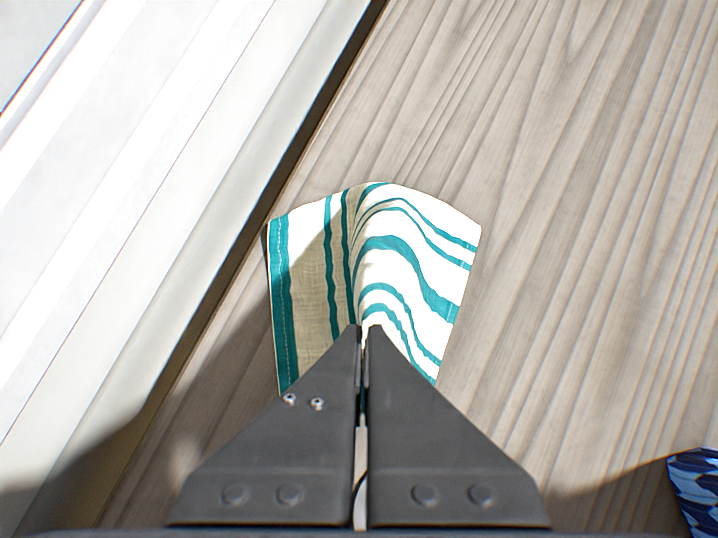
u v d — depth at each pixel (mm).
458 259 325
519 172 347
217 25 210
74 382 262
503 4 377
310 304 323
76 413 279
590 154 350
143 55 183
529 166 348
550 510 299
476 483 96
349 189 329
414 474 98
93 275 203
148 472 300
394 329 191
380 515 90
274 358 316
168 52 196
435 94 359
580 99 360
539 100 359
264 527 90
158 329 332
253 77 298
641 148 352
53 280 185
